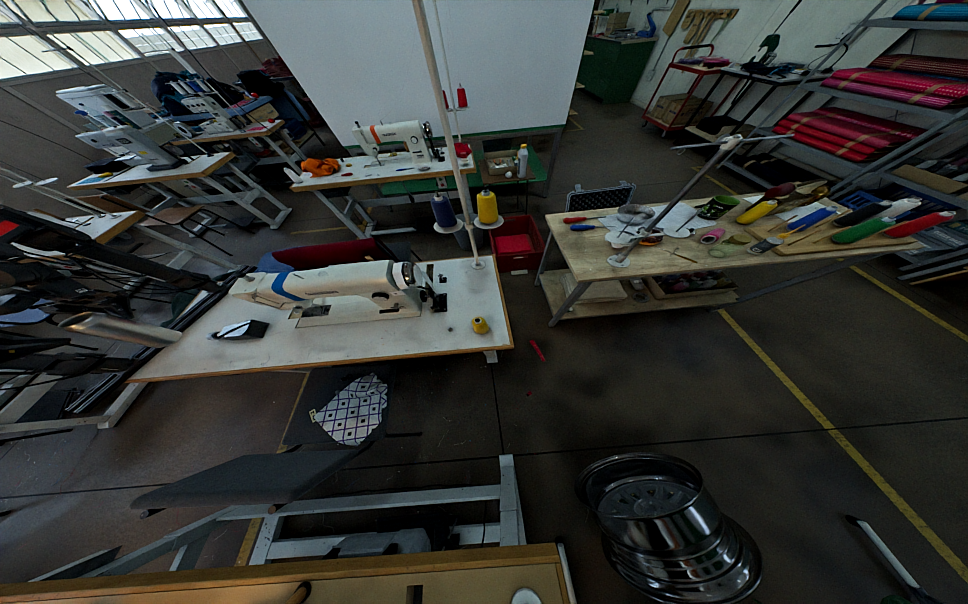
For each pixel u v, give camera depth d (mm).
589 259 809
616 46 3604
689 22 2960
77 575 544
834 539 838
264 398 1318
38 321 1266
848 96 1595
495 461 1056
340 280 564
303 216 2553
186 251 1697
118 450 1204
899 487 908
